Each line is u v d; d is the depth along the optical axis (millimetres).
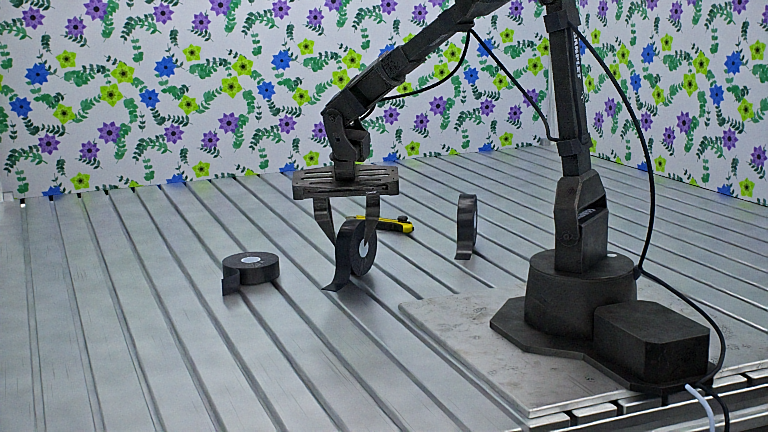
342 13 2092
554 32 1049
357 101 1210
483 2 1072
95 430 932
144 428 931
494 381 991
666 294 1239
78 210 1817
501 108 2296
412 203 1802
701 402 920
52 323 1223
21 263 1486
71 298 1353
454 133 2264
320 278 1373
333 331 1168
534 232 1582
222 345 1134
